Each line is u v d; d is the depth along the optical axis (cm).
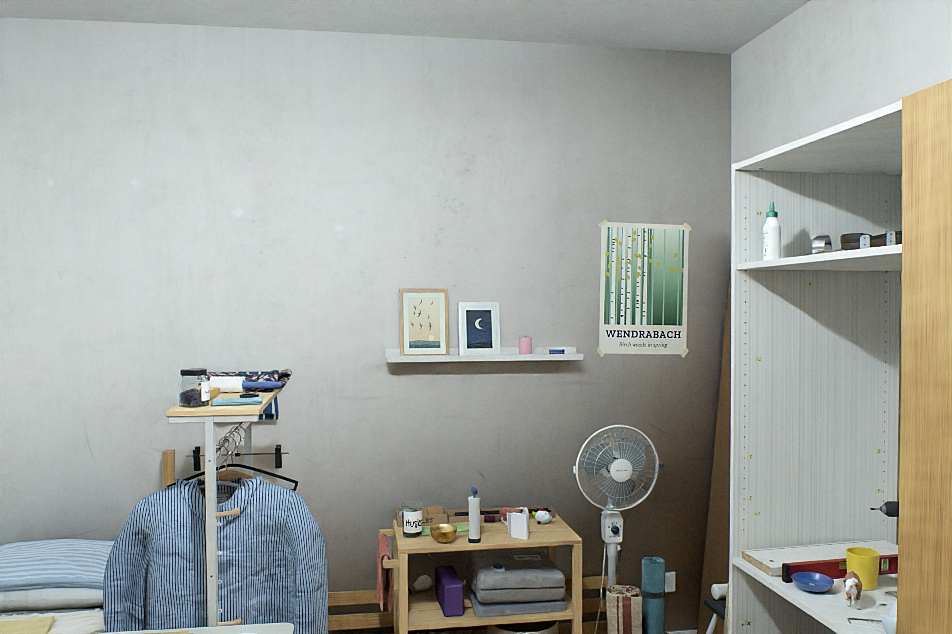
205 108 308.5
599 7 291.4
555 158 332.4
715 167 344.5
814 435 232.1
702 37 323.5
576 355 323.7
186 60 306.9
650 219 340.0
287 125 313.9
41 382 300.3
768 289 228.7
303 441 317.3
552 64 331.5
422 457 325.4
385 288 321.6
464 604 290.1
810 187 230.3
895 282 235.7
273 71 312.5
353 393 320.3
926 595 146.8
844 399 233.5
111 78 302.4
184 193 307.8
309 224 316.1
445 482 327.2
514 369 331.2
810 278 230.9
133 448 306.4
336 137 317.2
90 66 301.0
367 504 322.0
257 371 313.8
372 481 322.2
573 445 336.1
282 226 314.3
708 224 344.5
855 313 233.6
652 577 278.2
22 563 258.1
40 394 300.3
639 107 338.2
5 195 296.8
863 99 254.5
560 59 332.0
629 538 341.2
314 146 315.8
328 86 316.2
